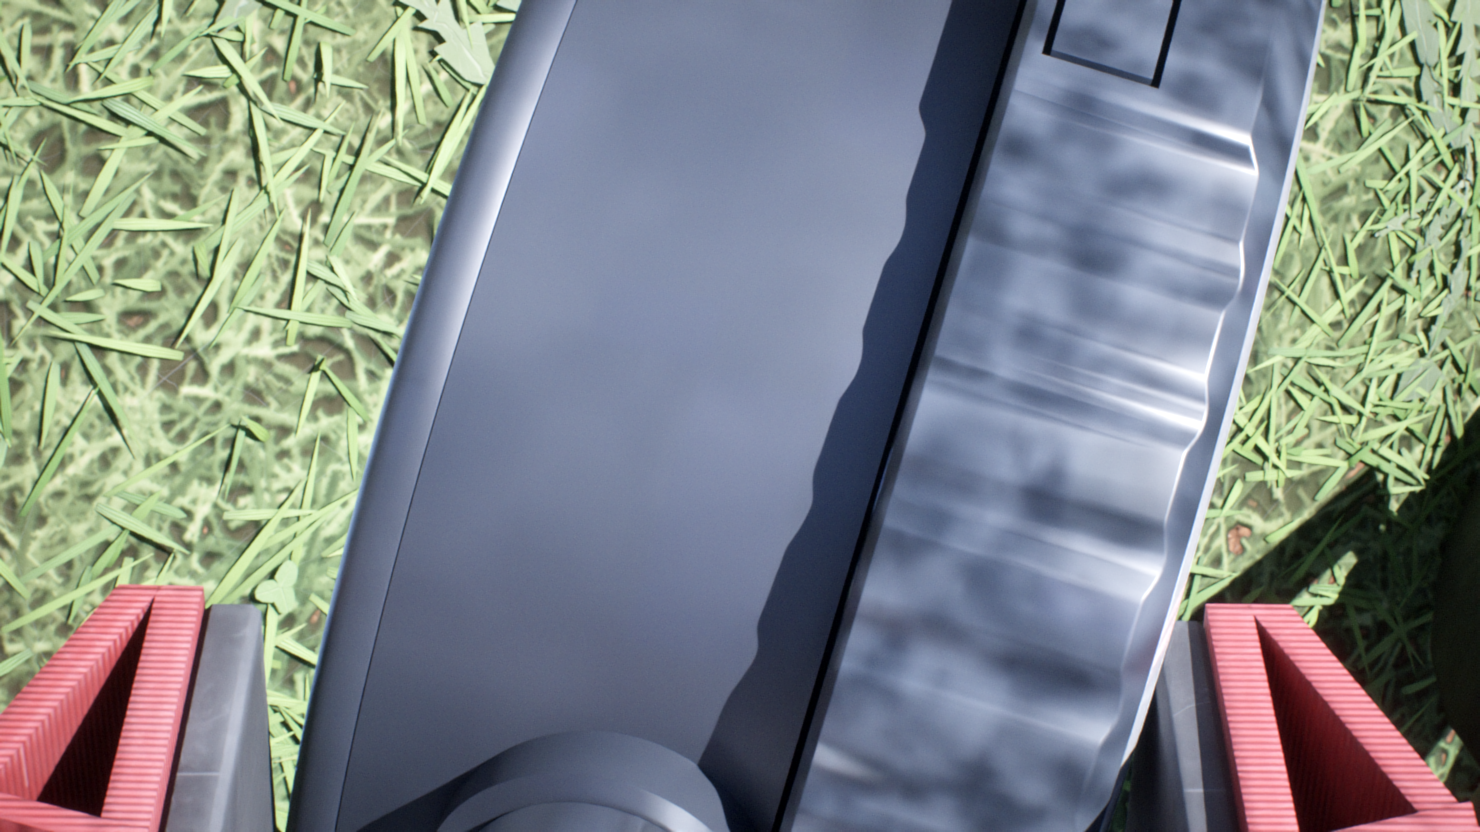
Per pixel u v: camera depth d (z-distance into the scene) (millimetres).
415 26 1198
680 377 119
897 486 116
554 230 120
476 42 1206
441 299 120
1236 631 121
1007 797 116
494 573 120
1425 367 1439
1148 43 121
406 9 1196
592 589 119
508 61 122
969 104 123
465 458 119
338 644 121
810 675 119
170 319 1171
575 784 119
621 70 122
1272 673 121
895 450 116
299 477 1202
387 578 120
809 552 119
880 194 121
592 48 123
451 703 121
